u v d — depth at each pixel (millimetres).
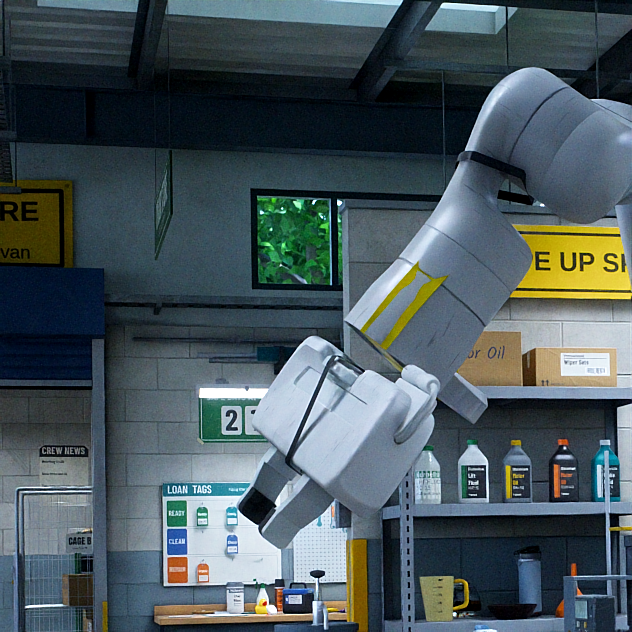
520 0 8381
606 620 4199
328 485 1034
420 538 6569
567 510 6289
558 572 6708
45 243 11118
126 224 11282
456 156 11632
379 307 1099
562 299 6748
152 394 11213
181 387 11264
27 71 11148
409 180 11791
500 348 6314
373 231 6558
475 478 6273
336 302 11287
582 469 6747
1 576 13600
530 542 6683
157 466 11207
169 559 11194
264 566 11355
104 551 11011
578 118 1108
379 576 6522
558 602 6705
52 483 13724
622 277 6762
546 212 6730
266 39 10571
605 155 1101
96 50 10773
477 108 11645
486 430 6650
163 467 11217
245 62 11049
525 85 1114
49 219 11129
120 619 11115
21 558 12077
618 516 6745
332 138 11454
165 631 10600
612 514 6767
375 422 1036
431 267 1100
